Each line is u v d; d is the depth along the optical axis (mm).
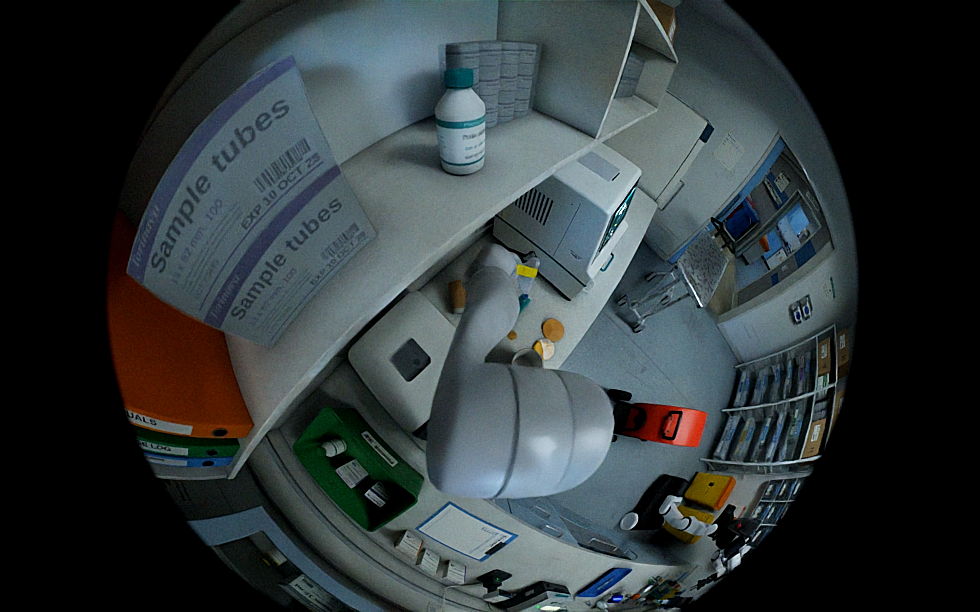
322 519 348
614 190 483
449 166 268
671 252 1858
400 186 273
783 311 665
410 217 251
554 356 770
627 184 501
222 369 137
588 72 236
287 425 595
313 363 181
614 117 428
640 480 1134
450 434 85
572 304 848
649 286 1885
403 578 260
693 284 892
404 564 354
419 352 705
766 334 956
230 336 179
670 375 1528
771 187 1022
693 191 1238
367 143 318
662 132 772
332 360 672
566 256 680
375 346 568
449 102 184
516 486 79
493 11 190
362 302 209
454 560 400
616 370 1579
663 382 1507
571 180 484
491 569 374
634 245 976
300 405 640
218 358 139
